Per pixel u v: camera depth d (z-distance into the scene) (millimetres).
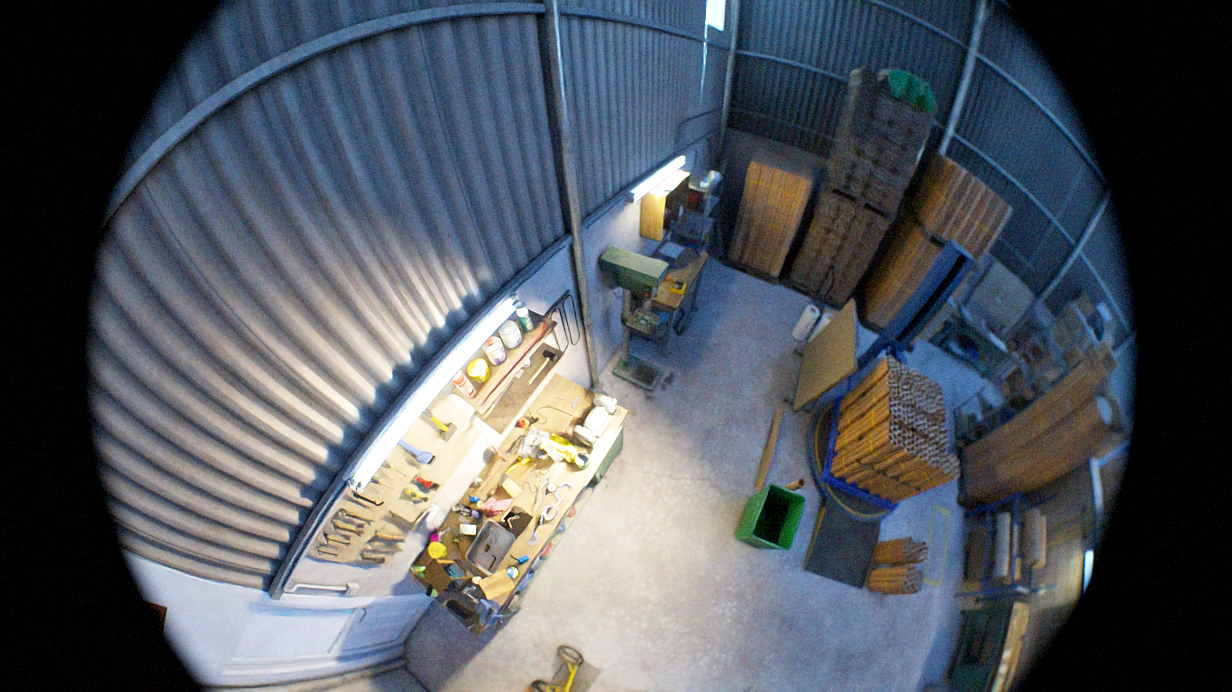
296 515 738
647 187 2330
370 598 1193
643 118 1977
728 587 2094
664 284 3108
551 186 1533
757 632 1793
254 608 445
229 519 417
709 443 2943
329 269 703
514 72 934
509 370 1545
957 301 3119
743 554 2260
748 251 4249
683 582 2166
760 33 2395
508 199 1305
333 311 772
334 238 690
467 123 902
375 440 1024
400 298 1025
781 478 2653
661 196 2430
